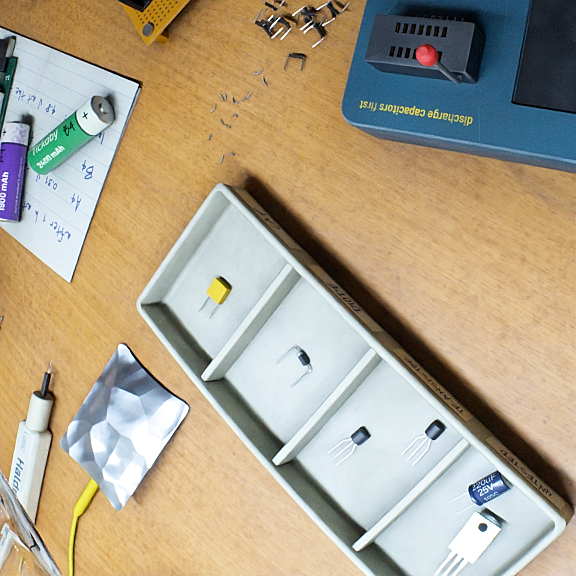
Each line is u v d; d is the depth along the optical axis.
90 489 0.280
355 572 0.224
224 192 0.255
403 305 0.234
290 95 0.268
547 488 0.195
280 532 0.240
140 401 0.270
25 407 0.314
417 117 0.218
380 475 0.222
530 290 0.215
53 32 0.346
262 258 0.257
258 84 0.276
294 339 0.246
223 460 0.256
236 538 0.248
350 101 0.230
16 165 0.325
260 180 0.268
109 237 0.300
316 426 0.229
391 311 0.235
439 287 0.229
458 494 0.209
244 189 0.267
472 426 0.205
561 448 0.201
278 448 0.240
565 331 0.208
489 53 0.210
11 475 0.297
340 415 0.233
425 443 0.218
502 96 0.207
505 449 0.204
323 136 0.258
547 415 0.205
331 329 0.240
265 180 0.267
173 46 0.301
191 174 0.284
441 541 0.208
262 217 0.251
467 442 0.202
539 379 0.209
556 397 0.205
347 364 0.235
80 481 0.290
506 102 0.206
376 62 0.215
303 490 0.226
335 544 0.229
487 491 0.198
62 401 0.301
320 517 0.218
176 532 0.261
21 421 0.298
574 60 0.199
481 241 0.225
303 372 0.242
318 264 0.248
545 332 0.210
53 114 0.331
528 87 0.204
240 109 0.278
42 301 0.316
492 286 0.221
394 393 0.226
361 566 0.207
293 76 0.269
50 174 0.324
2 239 0.339
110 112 0.306
